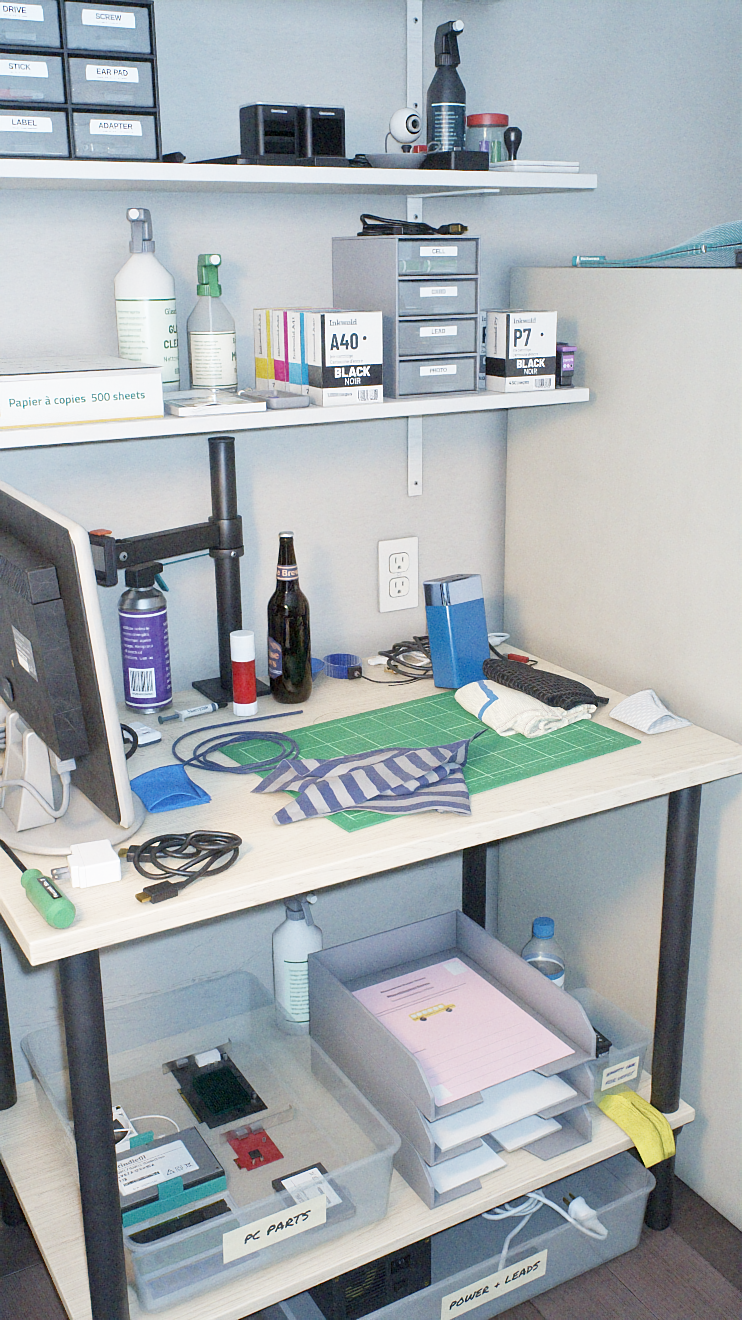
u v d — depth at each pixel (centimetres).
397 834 139.3
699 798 164.3
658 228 209.9
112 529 176.5
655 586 177.8
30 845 135.1
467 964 190.2
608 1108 177.1
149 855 133.0
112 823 139.5
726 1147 183.4
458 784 149.1
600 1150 170.7
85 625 114.6
